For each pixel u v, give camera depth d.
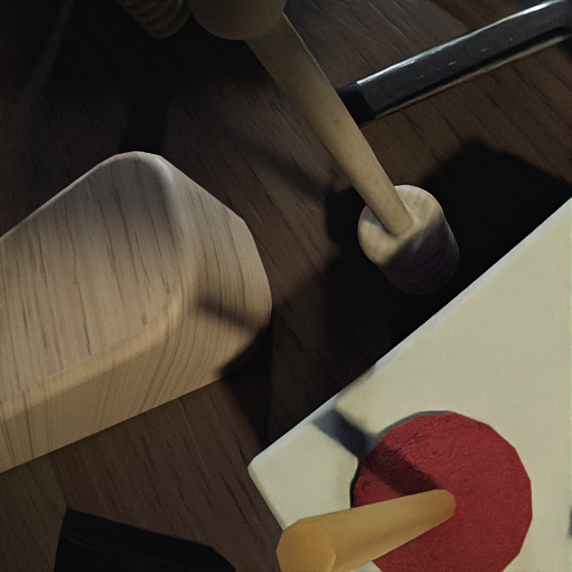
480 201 0.159
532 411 0.088
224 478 0.168
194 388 0.173
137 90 0.222
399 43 0.182
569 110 0.155
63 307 0.148
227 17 0.067
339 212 0.175
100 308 0.143
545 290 0.091
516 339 0.091
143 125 0.216
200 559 0.164
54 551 0.184
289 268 0.177
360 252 0.169
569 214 0.093
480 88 0.167
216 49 0.212
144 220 0.144
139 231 0.144
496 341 0.093
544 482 0.084
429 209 0.137
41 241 0.157
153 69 0.222
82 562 0.164
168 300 0.135
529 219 0.153
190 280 0.136
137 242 0.143
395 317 0.161
